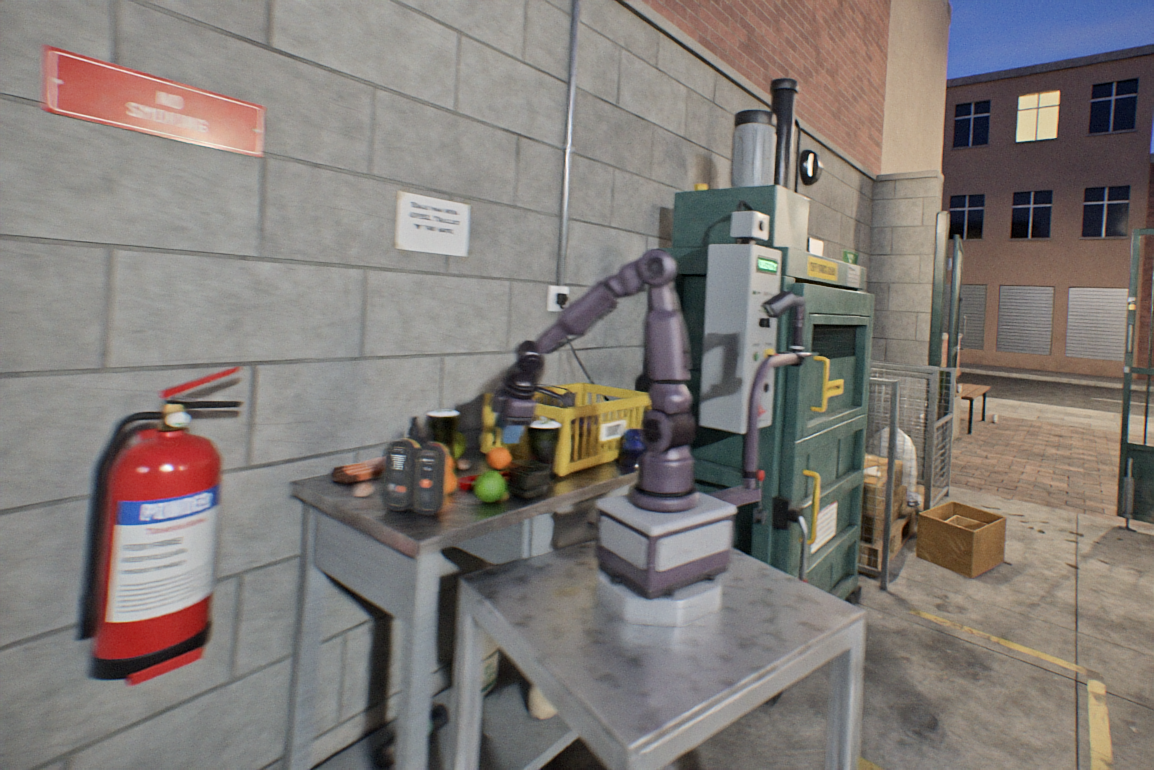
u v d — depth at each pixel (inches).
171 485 40.61
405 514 45.47
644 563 38.82
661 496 41.66
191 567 41.85
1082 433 285.81
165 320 45.01
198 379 43.70
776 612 41.90
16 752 40.82
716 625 39.75
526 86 72.02
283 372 51.62
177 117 44.97
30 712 41.14
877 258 188.02
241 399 49.19
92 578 39.53
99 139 41.84
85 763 43.48
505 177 70.14
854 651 42.06
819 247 102.29
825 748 69.58
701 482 87.92
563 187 77.47
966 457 221.08
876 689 80.91
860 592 106.05
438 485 45.14
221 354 47.92
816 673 83.58
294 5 51.05
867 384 103.77
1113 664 91.40
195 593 42.27
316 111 52.76
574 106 78.85
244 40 48.25
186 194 45.65
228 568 49.21
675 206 89.66
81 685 42.92
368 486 49.02
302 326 52.67
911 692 80.80
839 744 42.69
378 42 56.98
